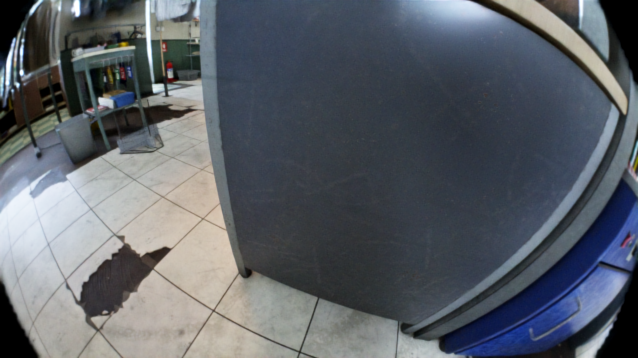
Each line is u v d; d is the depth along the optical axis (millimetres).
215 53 255
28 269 280
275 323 557
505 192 226
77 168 928
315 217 371
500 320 319
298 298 646
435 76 191
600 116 107
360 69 215
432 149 237
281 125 290
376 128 248
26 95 1016
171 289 563
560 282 203
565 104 136
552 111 149
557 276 217
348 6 180
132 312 444
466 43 160
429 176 257
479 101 186
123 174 997
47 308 248
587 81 102
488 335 329
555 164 175
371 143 261
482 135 204
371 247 369
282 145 308
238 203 429
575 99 124
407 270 375
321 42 211
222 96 293
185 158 1267
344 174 301
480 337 351
